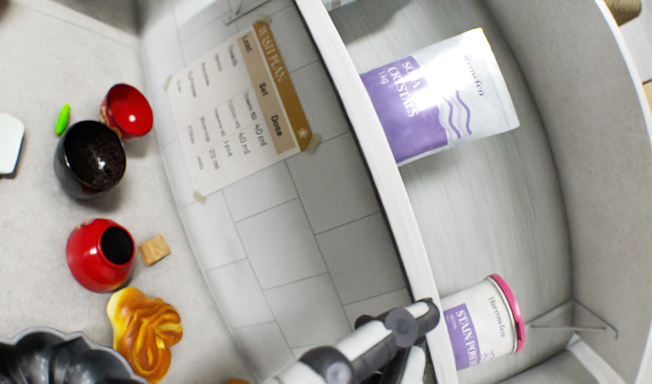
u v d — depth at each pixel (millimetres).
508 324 258
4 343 92
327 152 455
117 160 347
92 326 254
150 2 505
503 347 258
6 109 179
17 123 193
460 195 421
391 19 408
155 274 410
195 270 518
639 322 172
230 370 480
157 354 299
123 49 454
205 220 522
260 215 494
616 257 237
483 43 277
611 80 171
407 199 206
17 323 148
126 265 296
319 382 94
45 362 157
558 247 383
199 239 531
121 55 446
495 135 395
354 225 459
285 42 447
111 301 295
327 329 492
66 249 255
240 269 517
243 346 542
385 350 118
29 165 219
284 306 505
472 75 281
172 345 349
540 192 385
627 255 210
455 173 419
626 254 212
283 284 500
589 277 317
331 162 455
